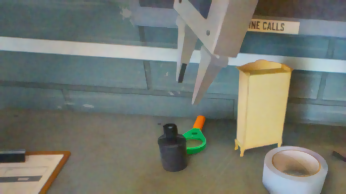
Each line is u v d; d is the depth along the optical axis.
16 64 0.619
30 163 0.504
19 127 0.608
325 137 0.666
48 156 0.525
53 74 0.633
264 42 0.597
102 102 0.676
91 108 0.685
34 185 0.459
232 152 0.587
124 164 0.529
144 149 0.573
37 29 0.576
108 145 0.576
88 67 0.625
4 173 0.478
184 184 0.494
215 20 0.322
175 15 0.479
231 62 0.618
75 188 0.467
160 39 0.591
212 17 0.325
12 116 0.644
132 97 0.669
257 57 0.612
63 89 0.655
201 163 0.548
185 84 0.651
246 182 0.511
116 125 0.644
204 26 0.341
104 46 0.594
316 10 0.476
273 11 0.476
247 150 0.597
